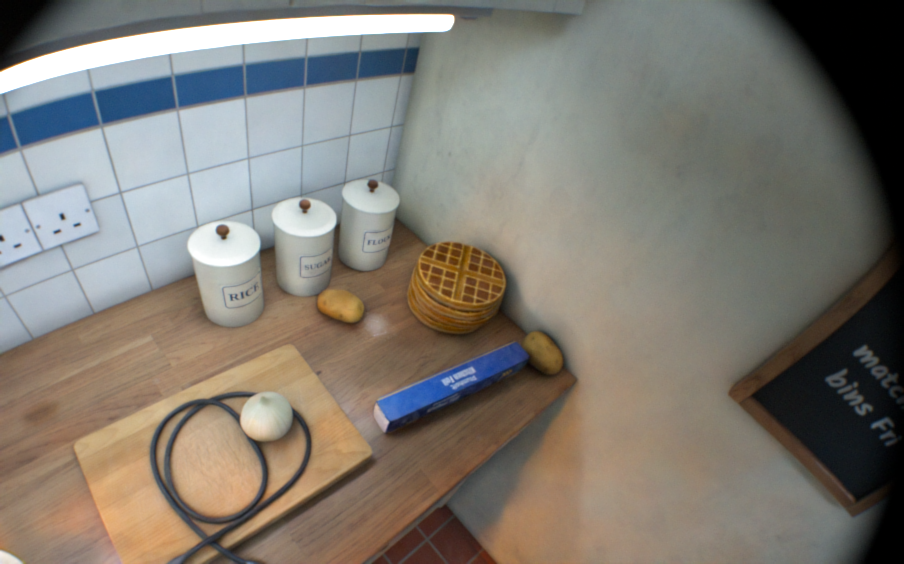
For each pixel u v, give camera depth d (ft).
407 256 3.234
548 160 2.322
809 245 1.576
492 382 2.616
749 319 1.891
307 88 2.318
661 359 2.333
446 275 2.648
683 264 2.025
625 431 2.733
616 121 1.960
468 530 5.066
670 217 1.976
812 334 1.634
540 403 2.650
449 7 1.474
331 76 2.353
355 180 2.815
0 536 1.621
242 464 2.001
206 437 2.042
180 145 2.074
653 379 2.423
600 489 3.128
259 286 2.456
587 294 2.516
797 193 1.532
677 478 2.570
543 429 3.317
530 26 2.036
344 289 2.903
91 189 1.916
